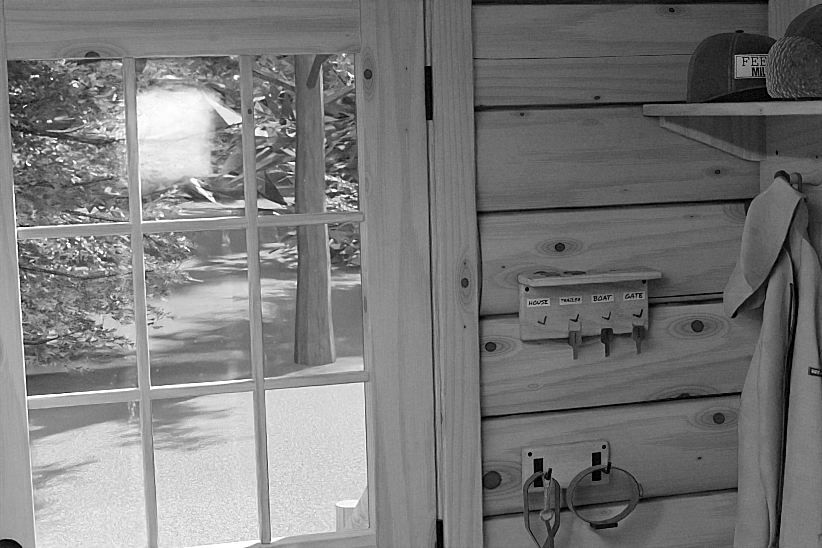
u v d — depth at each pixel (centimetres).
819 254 239.6
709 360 255.5
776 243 231.1
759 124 249.3
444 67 234.0
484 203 241.9
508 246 242.7
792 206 225.8
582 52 242.3
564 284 238.1
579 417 251.4
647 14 246.3
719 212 254.4
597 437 251.3
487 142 239.7
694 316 255.0
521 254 243.2
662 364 253.0
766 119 249.4
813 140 235.2
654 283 251.4
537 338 243.4
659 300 253.5
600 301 245.8
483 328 244.3
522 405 247.8
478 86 238.7
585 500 253.4
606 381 250.7
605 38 243.4
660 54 246.4
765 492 239.9
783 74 197.7
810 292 229.2
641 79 246.5
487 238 241.8
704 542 259.5
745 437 243.4
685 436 255.8
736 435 258.6
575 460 247.8
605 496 254.2
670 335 253.2
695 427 256.5
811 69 193.8
